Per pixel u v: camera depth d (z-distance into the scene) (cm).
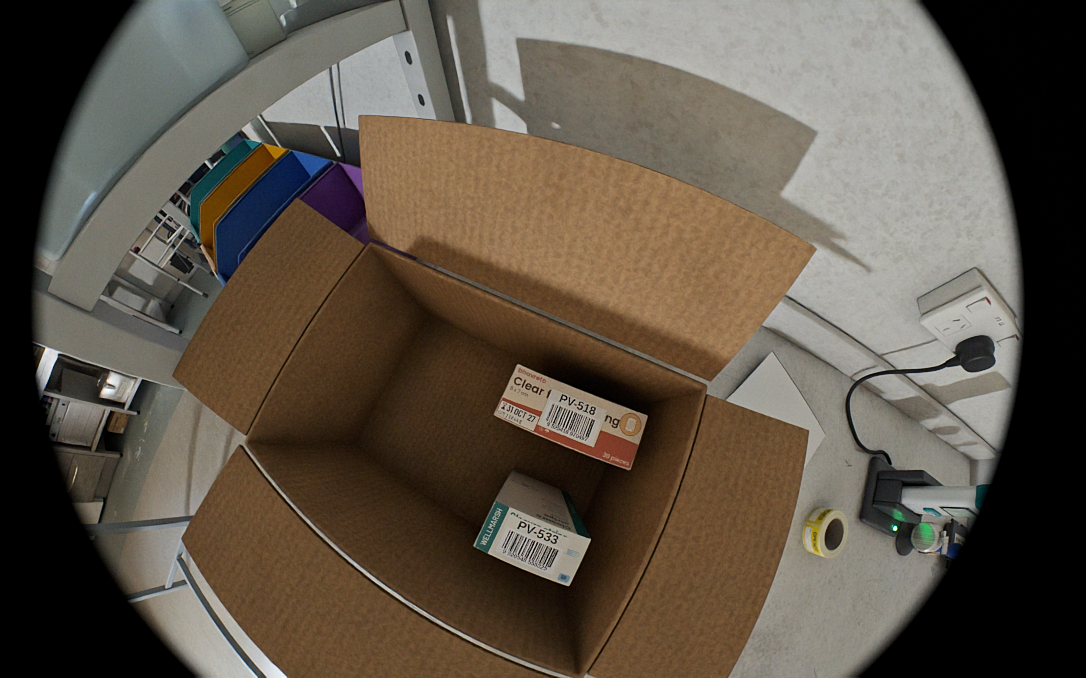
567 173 11.4
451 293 20.4
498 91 25.1
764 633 13.9
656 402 20.5
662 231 11.0
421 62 20.7
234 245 38.6
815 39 8.3
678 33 13.3
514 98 25.2
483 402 28.3
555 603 13.9
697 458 12.4
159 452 91.2
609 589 11.2
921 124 6.6
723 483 11.4
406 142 13.6
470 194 13.9
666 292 12.4
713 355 12.9
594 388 26.3
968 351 8.8
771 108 13.8
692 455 12.5
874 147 10.2
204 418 105.6
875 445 21.2
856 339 23.0
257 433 13.9
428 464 25.4
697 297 11.8
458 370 29.9
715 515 10.7
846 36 6.9
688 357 13.7
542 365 27.6
